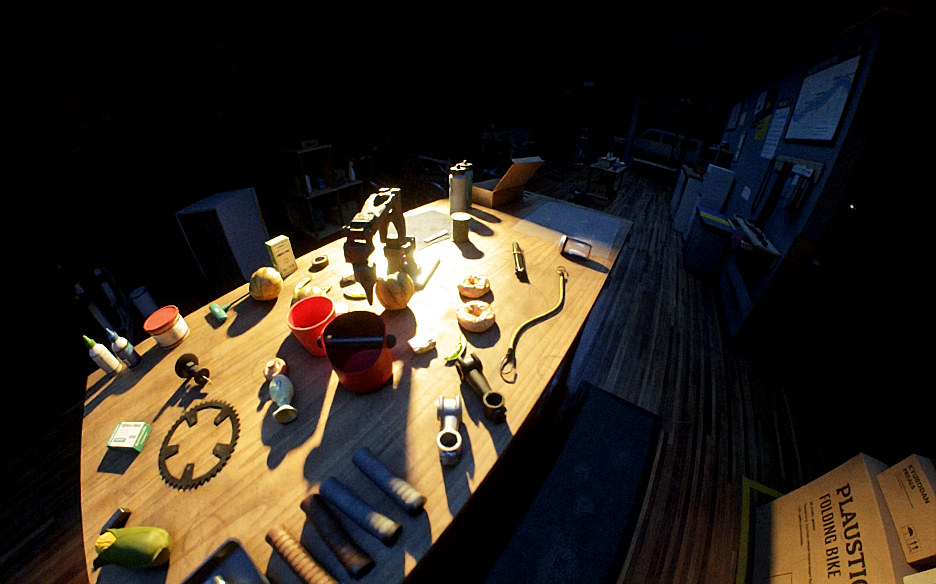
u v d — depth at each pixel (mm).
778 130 1600
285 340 560
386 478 331
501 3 4616
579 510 959
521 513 959
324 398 456
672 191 6314
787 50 2668
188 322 569
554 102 8411
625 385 1501
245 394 435
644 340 1811
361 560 242
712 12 2929
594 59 6913
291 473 338
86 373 1087
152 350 473
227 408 401
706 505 901
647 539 831
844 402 1203
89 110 1362
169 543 193
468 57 7256
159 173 2362
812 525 506
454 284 768
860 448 901
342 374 431
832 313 1190
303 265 823
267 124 2384
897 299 1998
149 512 224
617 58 6525
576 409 1375
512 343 585
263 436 377
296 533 271
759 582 559
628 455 1150
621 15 4105
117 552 140
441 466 380
